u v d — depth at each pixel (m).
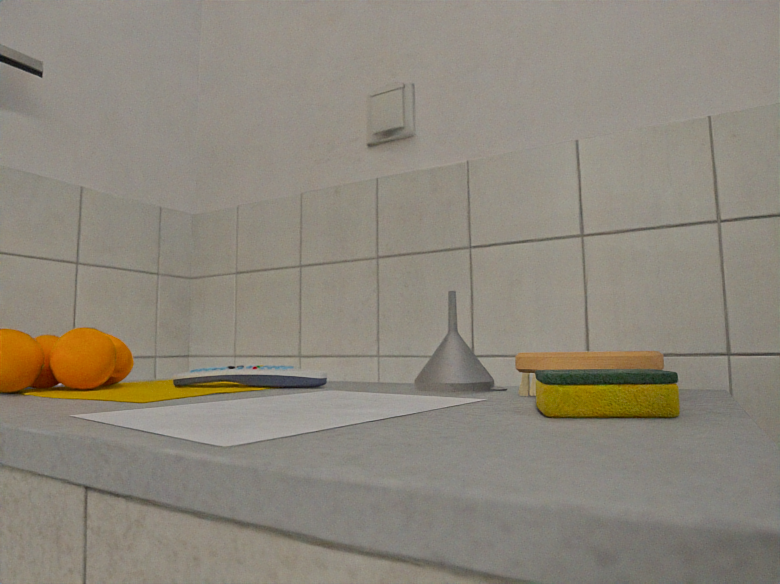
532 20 0.726
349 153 0.866
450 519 0.191
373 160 0.841
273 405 0.473
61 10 0.827
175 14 1.030
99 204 0.866
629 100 0.654
